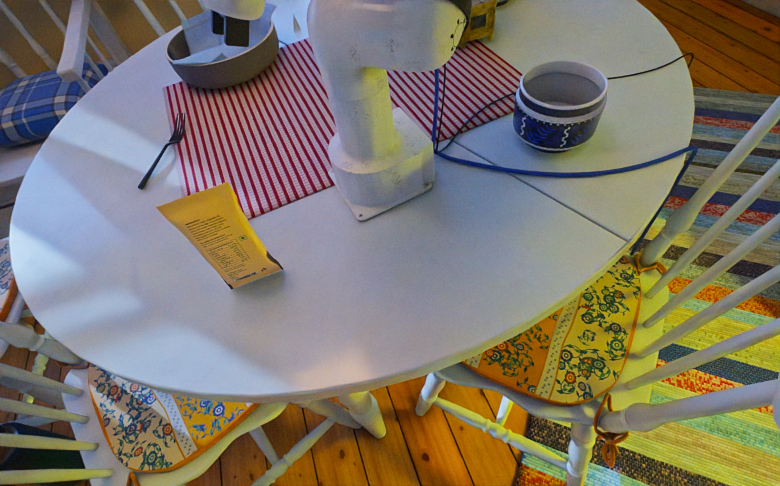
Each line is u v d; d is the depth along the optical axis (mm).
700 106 1743
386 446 1114
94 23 1497
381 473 1077
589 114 567
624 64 756
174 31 1079
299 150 722
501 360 745
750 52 1927
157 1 1638
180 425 749
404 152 571
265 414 762
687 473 991
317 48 450
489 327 486
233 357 504
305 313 528
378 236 588
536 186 608
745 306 1214
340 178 590
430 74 812
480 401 1153
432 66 423
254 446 1156
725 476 978
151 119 843
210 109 834
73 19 1314
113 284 596
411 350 481
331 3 417
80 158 792
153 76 949
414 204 616
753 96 1739
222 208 444
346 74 465
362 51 427
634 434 1053
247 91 858
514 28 879
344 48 433
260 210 645
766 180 549
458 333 486
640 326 768
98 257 631
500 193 608
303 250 590
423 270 545
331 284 549
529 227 565
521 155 649
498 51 834
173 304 562
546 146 610
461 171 645
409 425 1138
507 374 729
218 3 311
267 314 534
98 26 1508
